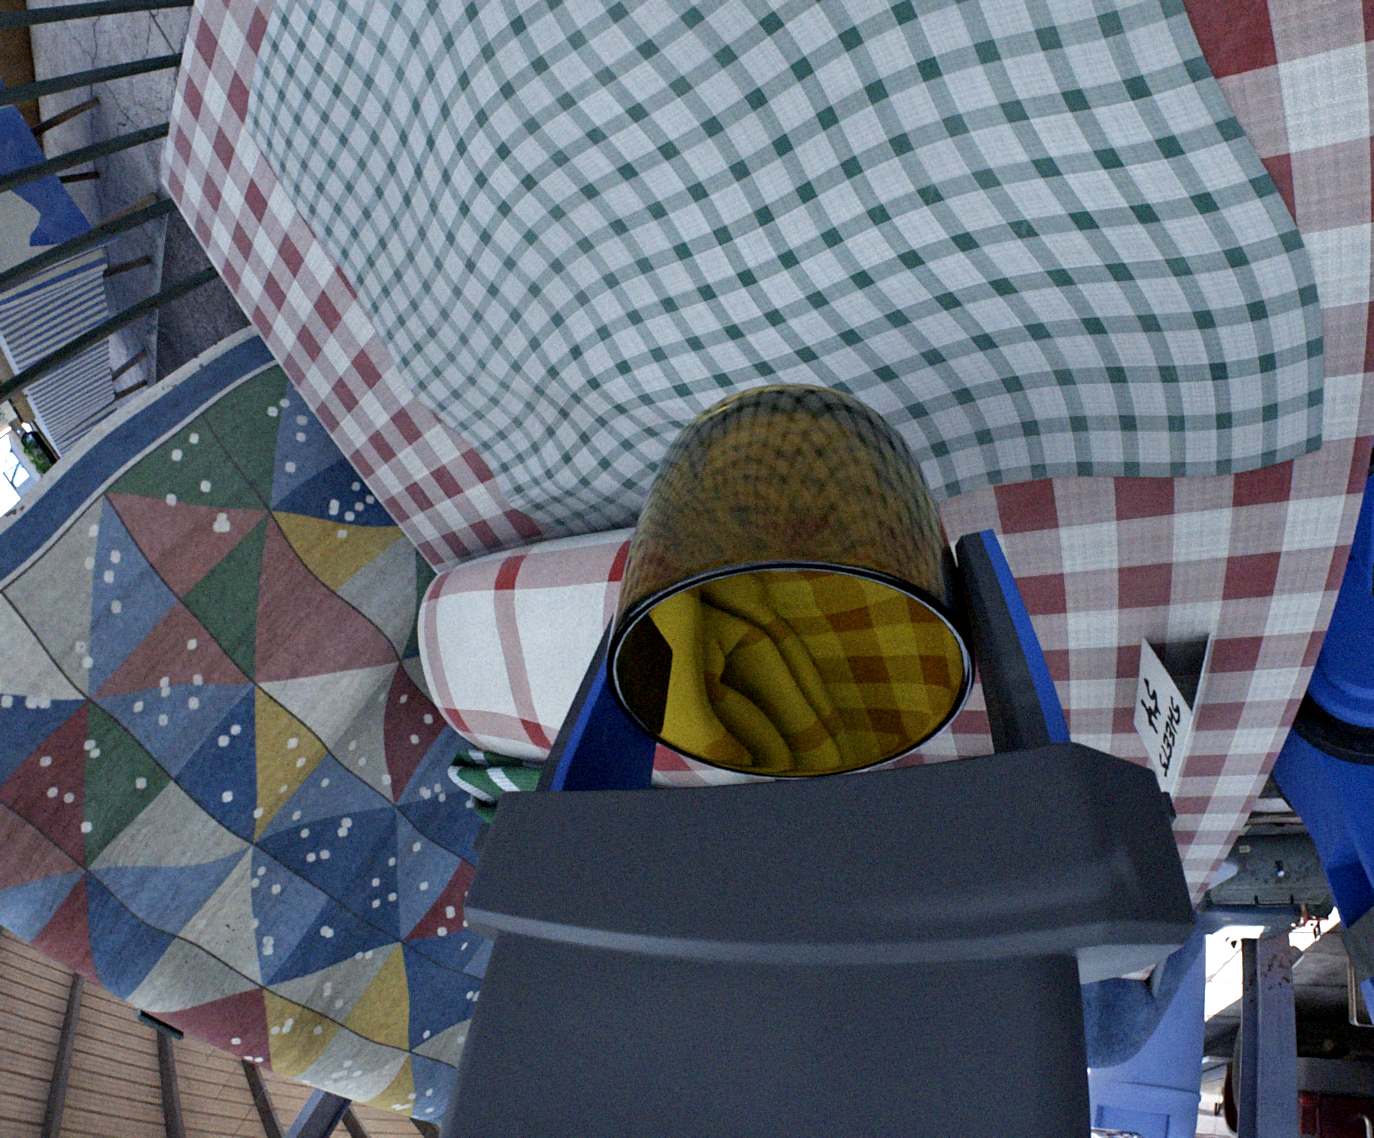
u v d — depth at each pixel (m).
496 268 0.231
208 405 0.385
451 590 0.373
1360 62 0.051
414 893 0.515
